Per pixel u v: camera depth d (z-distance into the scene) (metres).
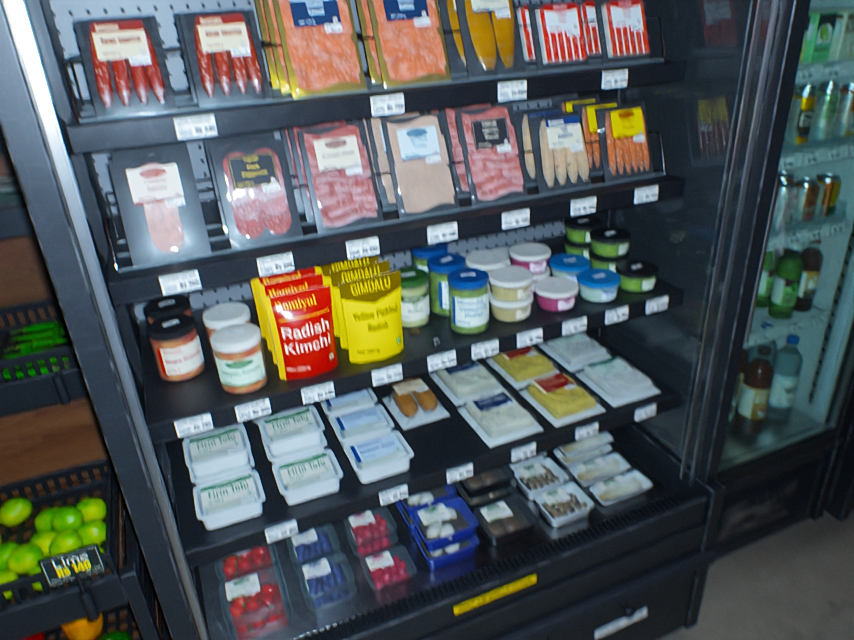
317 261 1.156
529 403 1.579
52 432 1.307
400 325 1.290
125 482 0.971
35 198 0.776
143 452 0.998
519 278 1.365
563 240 1.705
